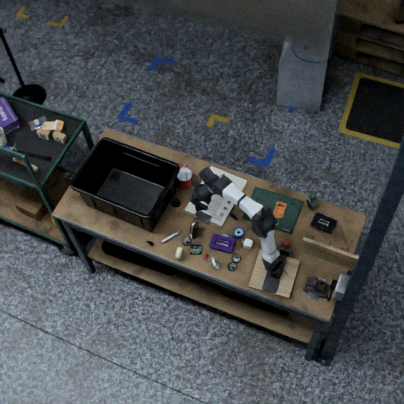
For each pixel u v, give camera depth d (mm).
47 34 4958
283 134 4282
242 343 3544
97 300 3737
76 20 5019
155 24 4927
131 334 3613
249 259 2978
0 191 3952
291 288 2871
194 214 3116
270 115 4375
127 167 3237
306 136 4262
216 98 4485
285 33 408
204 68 4644
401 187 1874
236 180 3207
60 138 3252
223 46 4751
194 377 3459
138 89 4578
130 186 3228
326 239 3006
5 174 3187
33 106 3442
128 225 3117
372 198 3977
